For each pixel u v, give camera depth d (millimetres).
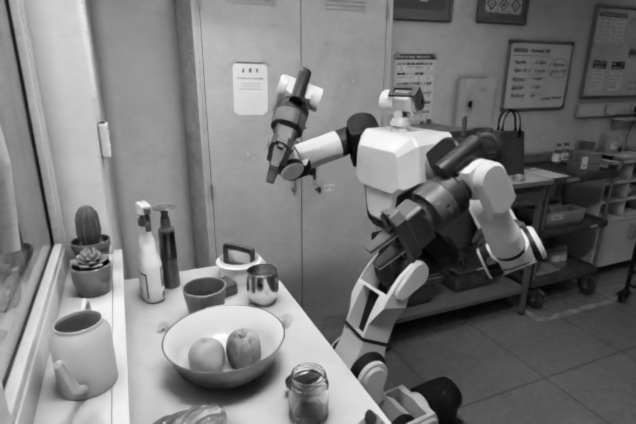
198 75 1788
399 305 1390
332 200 2195
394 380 2317
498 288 2885
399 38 2630
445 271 3044
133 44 2100
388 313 1389
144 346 1029
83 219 1065
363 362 1393
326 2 1903
